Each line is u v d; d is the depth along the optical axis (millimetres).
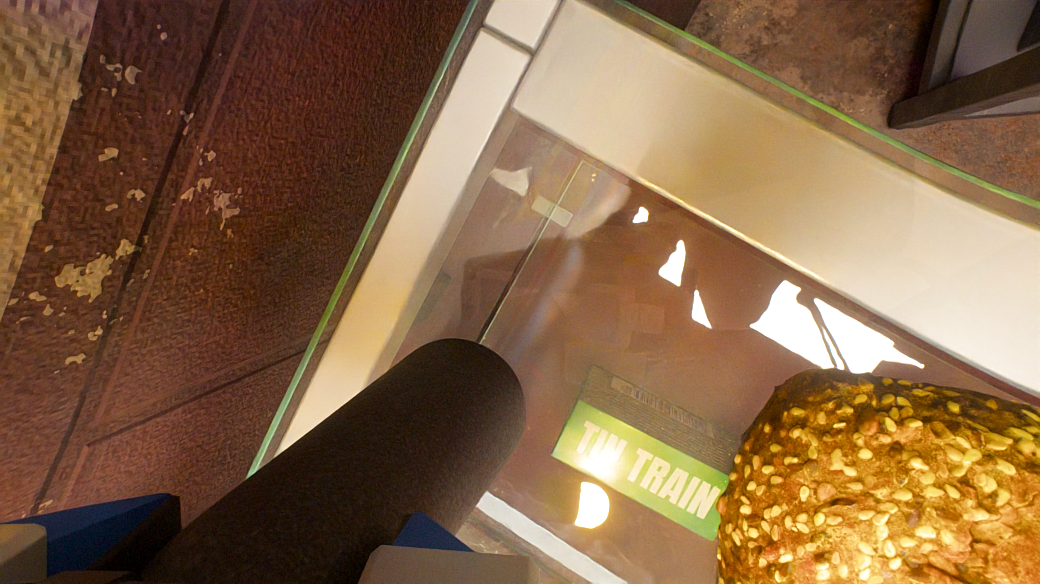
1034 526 161
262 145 195
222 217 197
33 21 118
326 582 105
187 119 161
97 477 214
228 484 325
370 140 257
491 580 85
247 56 168
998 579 161
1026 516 161
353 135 243
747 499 189
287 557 104
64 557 98
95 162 144
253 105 181
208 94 163
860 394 177
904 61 987
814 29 1009
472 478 164
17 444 173
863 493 168
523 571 87
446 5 253
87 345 174
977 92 737
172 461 256
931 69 866
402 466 139
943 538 161
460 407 173
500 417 191
